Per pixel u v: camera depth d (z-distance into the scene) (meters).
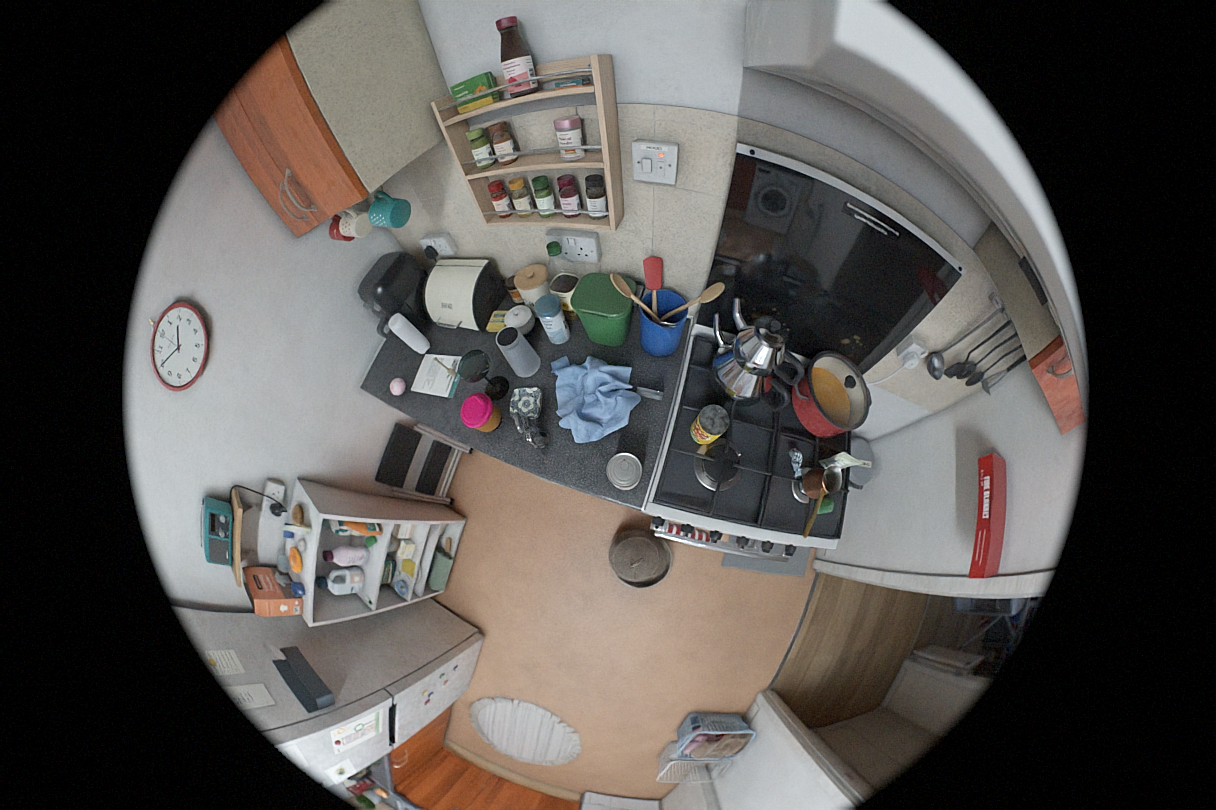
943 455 0.511
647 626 1.179
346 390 0.809
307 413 0.631
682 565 1.307
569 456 0.698
